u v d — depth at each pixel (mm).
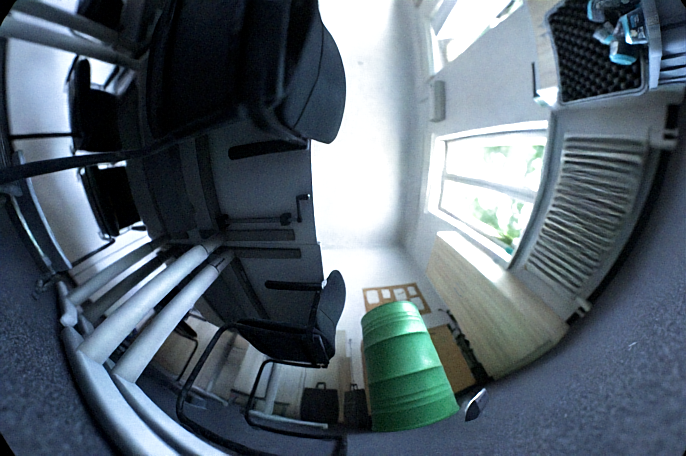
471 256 1342
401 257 3660
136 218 457
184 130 134
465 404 381
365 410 582
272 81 141
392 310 1025
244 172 467
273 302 804
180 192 395
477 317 1038
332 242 3932
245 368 920
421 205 2929
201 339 1032
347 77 2201
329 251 3940
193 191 470
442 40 1189
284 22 91
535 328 434
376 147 2938
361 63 2022
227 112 137
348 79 2224
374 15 1363
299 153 458
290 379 1156
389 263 3457
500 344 681
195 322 1221
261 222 522
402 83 2250
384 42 1755
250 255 606
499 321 768
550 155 476
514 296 728
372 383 634
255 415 437
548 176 543
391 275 3055
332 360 1452
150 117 111
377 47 1830
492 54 560
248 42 99
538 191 620
